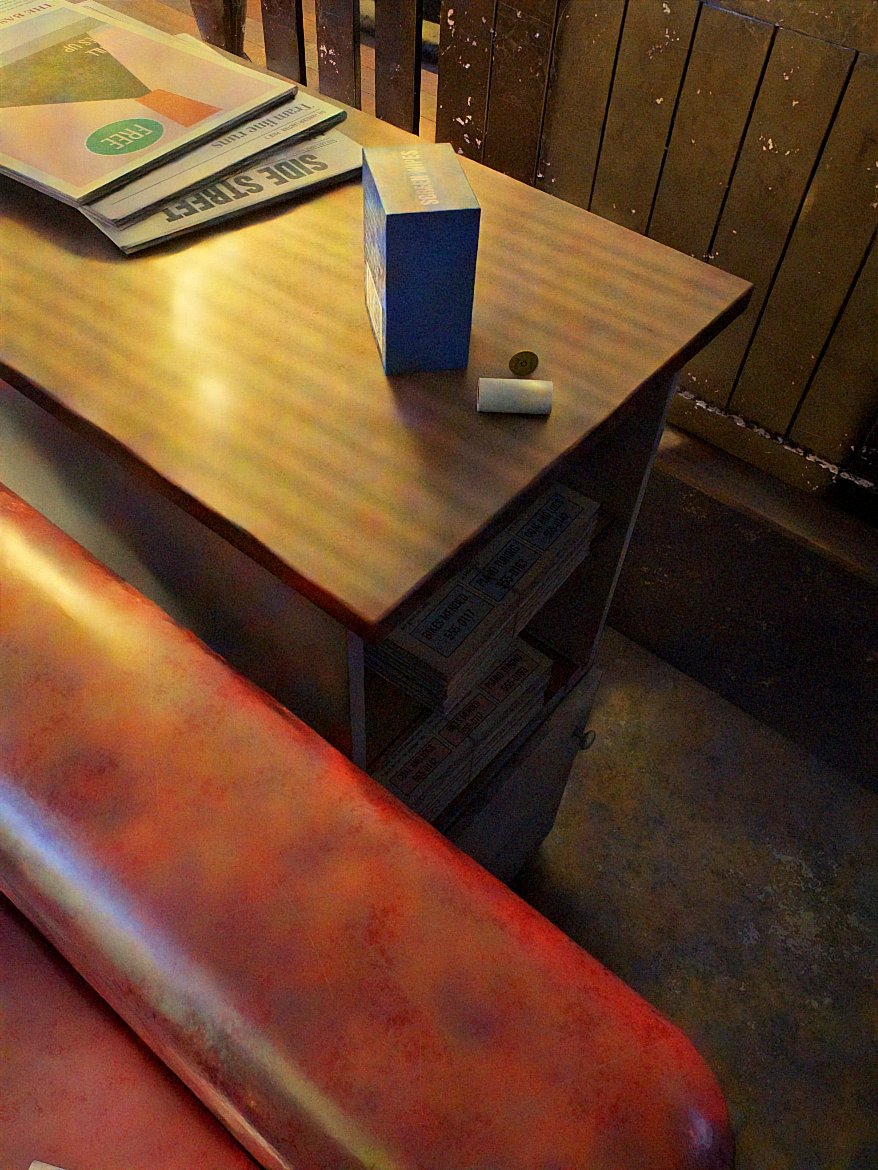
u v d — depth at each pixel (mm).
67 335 775
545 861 1847
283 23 1855
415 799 1100
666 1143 367
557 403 752
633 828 1902
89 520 885
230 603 778
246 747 462
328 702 767
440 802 1190
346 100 1866
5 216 884
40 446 851
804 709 1970
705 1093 387
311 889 417
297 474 685
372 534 651
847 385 1533
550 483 721
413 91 1748
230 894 414
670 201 1543
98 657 489
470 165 998
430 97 2786
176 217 877
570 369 782
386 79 1772
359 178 967
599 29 1453
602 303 846
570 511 1031
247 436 708
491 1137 361
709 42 1360
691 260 900
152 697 475
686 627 2057
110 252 856
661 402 994
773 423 1665
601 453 1095
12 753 457
